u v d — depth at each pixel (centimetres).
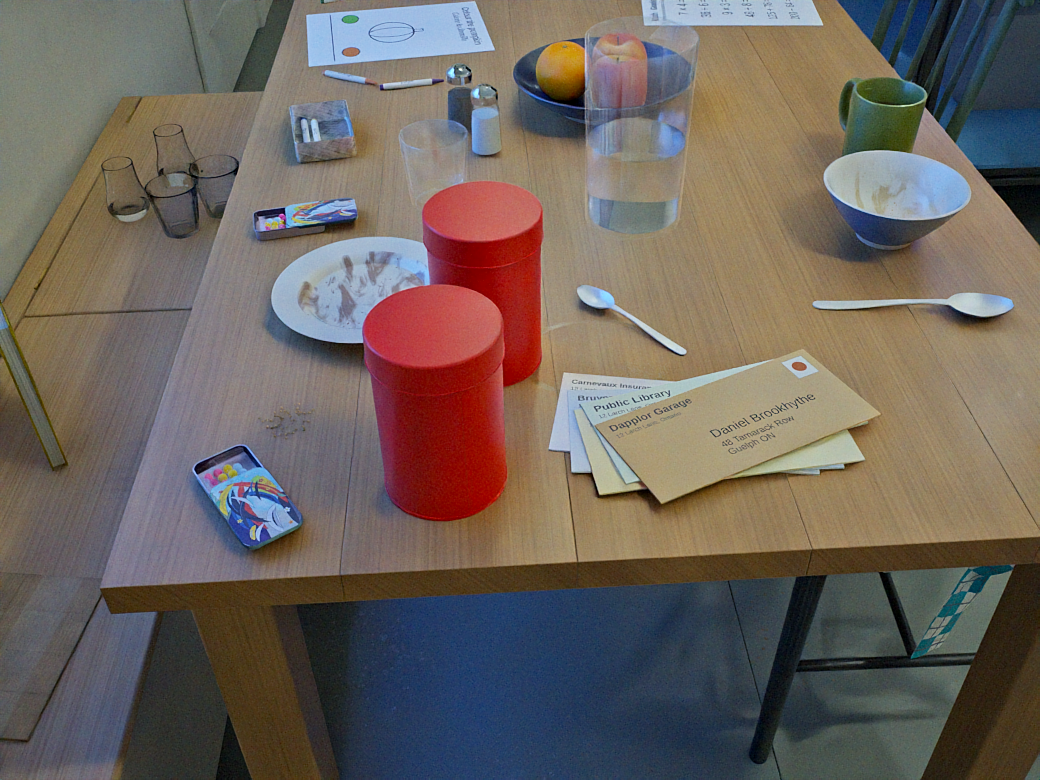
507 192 89.7
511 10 168.2
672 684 156.3
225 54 317.4
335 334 97.8
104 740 100.6
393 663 160.2
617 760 146.8
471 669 159.0
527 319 90.9
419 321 75.3
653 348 98.0
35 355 148.6
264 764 101.0
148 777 114.3
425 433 75.5
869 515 81.0
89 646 109.2
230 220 118.0
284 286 104.2
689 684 156.2
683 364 96.1
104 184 187.8
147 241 172.2
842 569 80.2
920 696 153.8
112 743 100.3
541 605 168.2
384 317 75.8
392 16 166.8
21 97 173.9
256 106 212.3
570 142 131.4
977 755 107.7
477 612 167.4
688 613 166.4
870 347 97.5
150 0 246.1
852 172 113.8
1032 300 102.9
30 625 110.9
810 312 102.0
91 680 105.9
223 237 115.2
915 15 302.8
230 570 77.9
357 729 151.4
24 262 171.9
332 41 159.1
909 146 120.2
